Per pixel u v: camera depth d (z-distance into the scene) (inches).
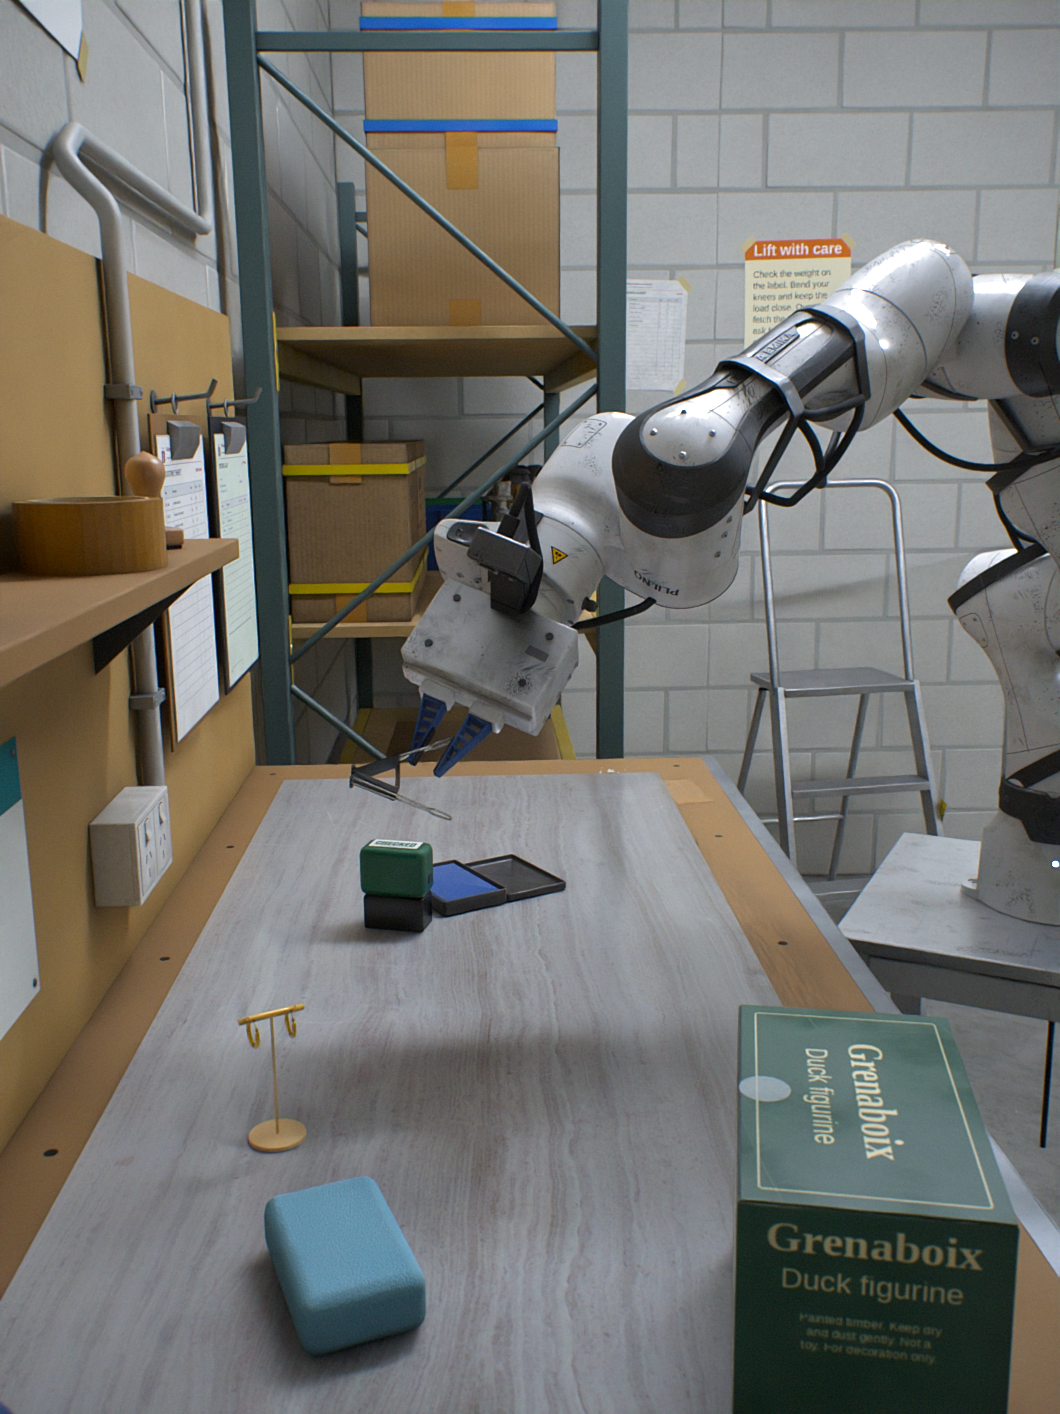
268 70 72.43
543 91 80.73
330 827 61.90
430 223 79.65
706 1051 39.36
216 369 64.98
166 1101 36.85
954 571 151.92
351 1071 38.40
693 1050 39.43
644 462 36.78
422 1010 42.34
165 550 36.31
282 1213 29.25
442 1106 36.36
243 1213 31.56
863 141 141.53
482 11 79.65
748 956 46.33
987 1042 116.41
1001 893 56.01
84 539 34.14
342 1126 35.39
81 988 41.40
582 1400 25.43
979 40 139.87
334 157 140.30
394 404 145.67
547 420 135.81
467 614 39.41
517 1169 33.25
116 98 53.74
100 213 44.47
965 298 43.82
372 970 45.51
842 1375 21.87
